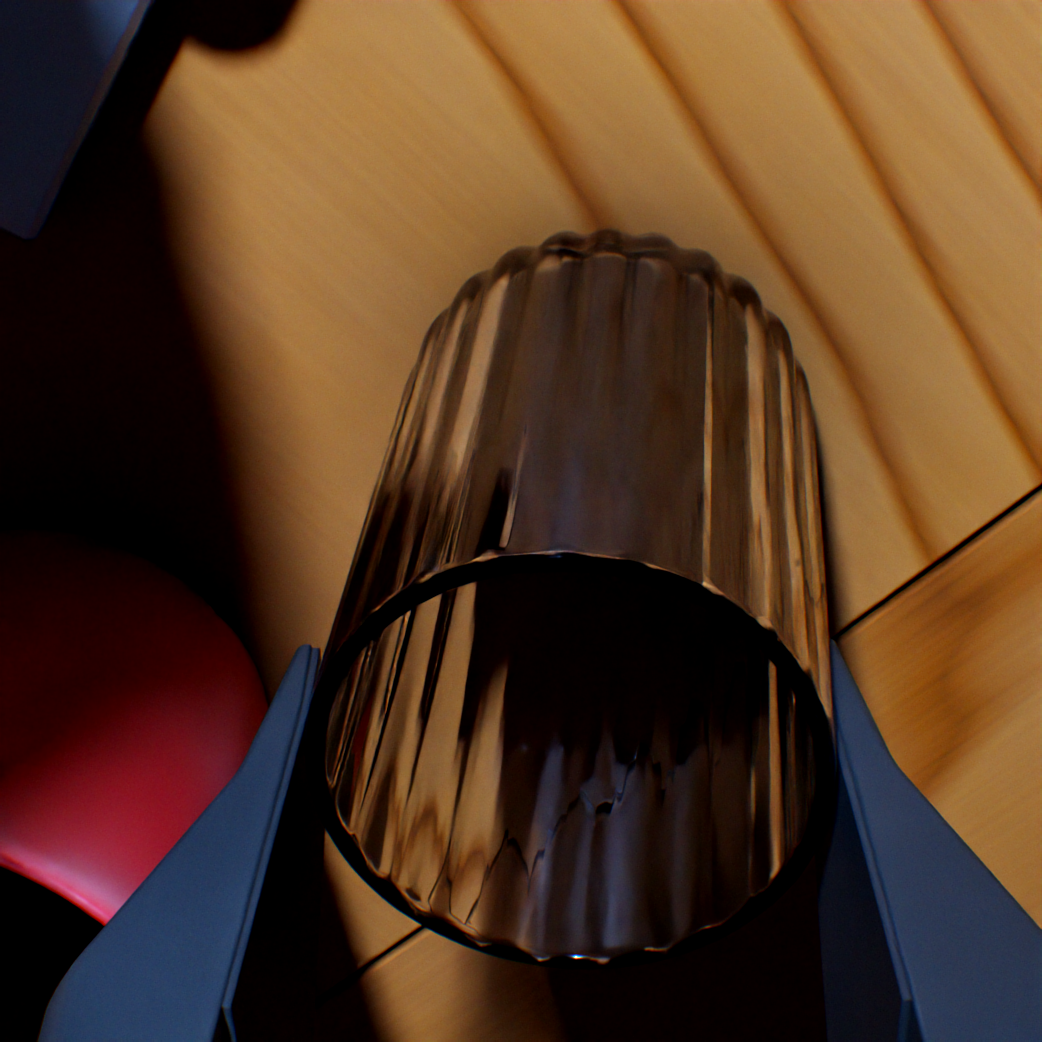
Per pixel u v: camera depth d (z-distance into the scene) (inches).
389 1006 16.78
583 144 12.60
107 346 13.69
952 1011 8.68
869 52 12.10
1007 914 9.18
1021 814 15.09
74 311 13.57
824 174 12.55
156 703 13.03
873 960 9.44
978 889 9.33
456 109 12.56
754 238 12.83
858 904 9.80
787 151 12.50
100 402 13.93
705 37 12.16
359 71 12.48
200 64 12.55
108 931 9.27
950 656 14.38
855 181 12.56
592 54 12.28
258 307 13.43
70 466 14.23
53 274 13.43
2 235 13.31
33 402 13.98
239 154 12.85
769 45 12.14
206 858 9.69
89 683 12.71
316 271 13.25
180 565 14.59
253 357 13.63
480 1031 16.84
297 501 14.20
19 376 13.88
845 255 12.83
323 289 13.31
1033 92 12.12
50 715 12.22
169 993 8.92
